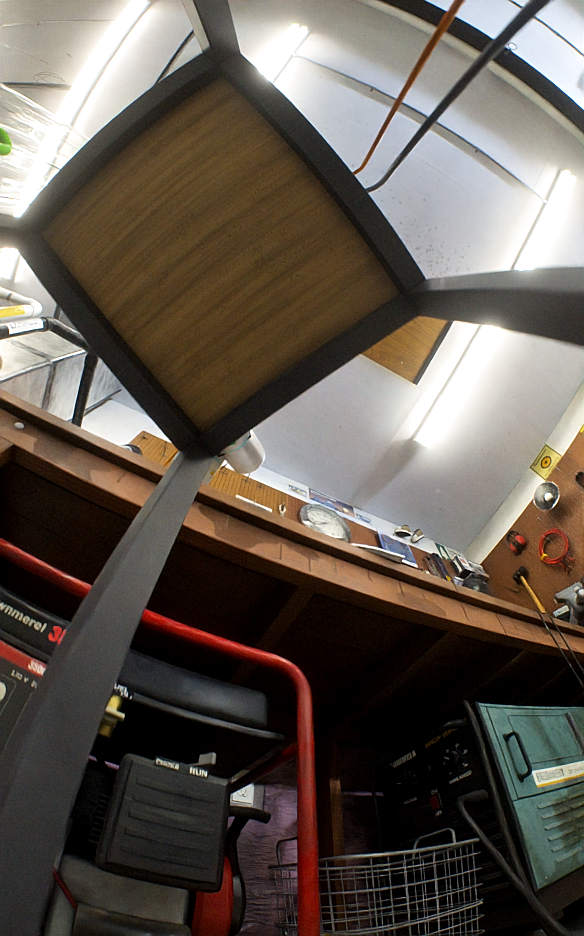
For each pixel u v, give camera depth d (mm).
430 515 2868
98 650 176
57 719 128
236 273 392
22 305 1278
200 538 639
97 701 154
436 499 2802
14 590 852
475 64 105
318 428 2548
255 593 817
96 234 360
